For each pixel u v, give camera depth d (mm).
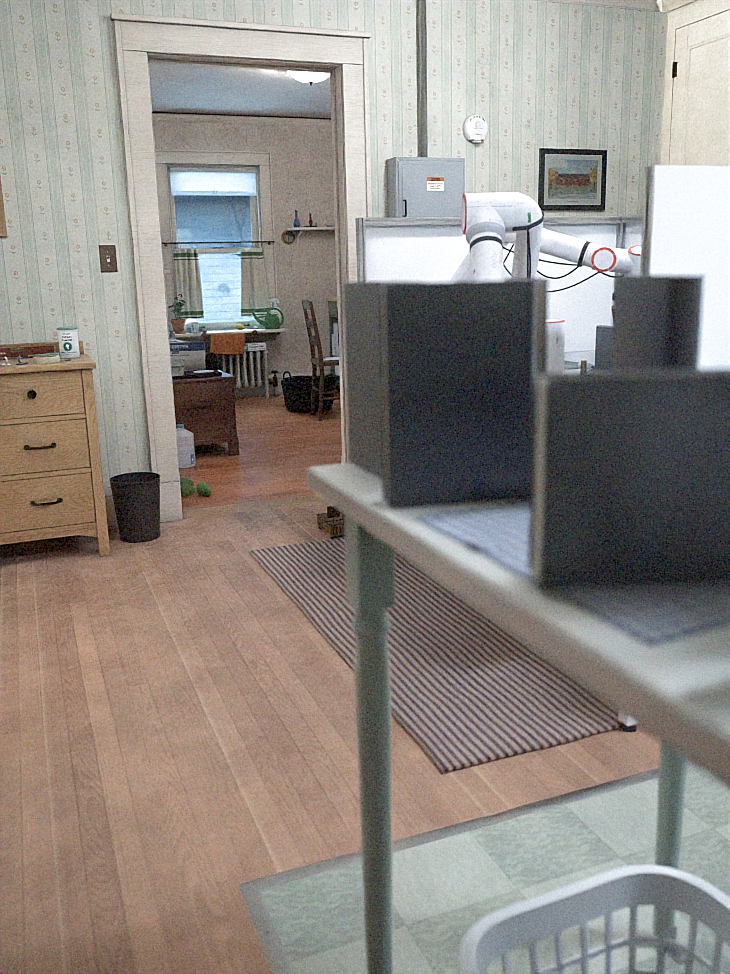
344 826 1825
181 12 3693
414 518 896
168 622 2916
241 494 4564
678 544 683
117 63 3623
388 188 4160
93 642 2773
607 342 3203
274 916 1576
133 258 3807
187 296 7661
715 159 3622
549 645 634
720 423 663
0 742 2191
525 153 4405
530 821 1825
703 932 1512
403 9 4033
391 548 1026
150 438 3983
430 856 1725
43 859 1747
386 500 967
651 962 1450
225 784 1986
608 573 685
